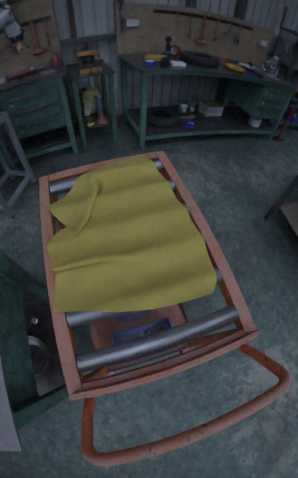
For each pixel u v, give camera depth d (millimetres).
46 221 641
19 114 1371
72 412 994
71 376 438
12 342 615
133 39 1363
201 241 582
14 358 588
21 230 1575
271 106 1660
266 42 1337
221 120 2030
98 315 500
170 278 550
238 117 2104
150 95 2090
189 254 577
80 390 415
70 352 465
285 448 755
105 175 716
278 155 2026
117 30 1254
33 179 1745
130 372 442
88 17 1143
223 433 889
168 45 1313
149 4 1042
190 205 655
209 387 1038
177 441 259
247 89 1655
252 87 1576
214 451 837
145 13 1125
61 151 2024
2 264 629
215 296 1298
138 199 669
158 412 989
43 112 1462
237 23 1190
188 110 2117
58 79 1243
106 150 1994
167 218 625
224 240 1488
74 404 1018
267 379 1017
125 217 626
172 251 573
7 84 1273
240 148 2039
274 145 2128
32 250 1489
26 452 846
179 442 257
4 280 697
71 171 743
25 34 1068
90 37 1281
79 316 495
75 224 614
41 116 1488
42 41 1181
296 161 2000
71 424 958
